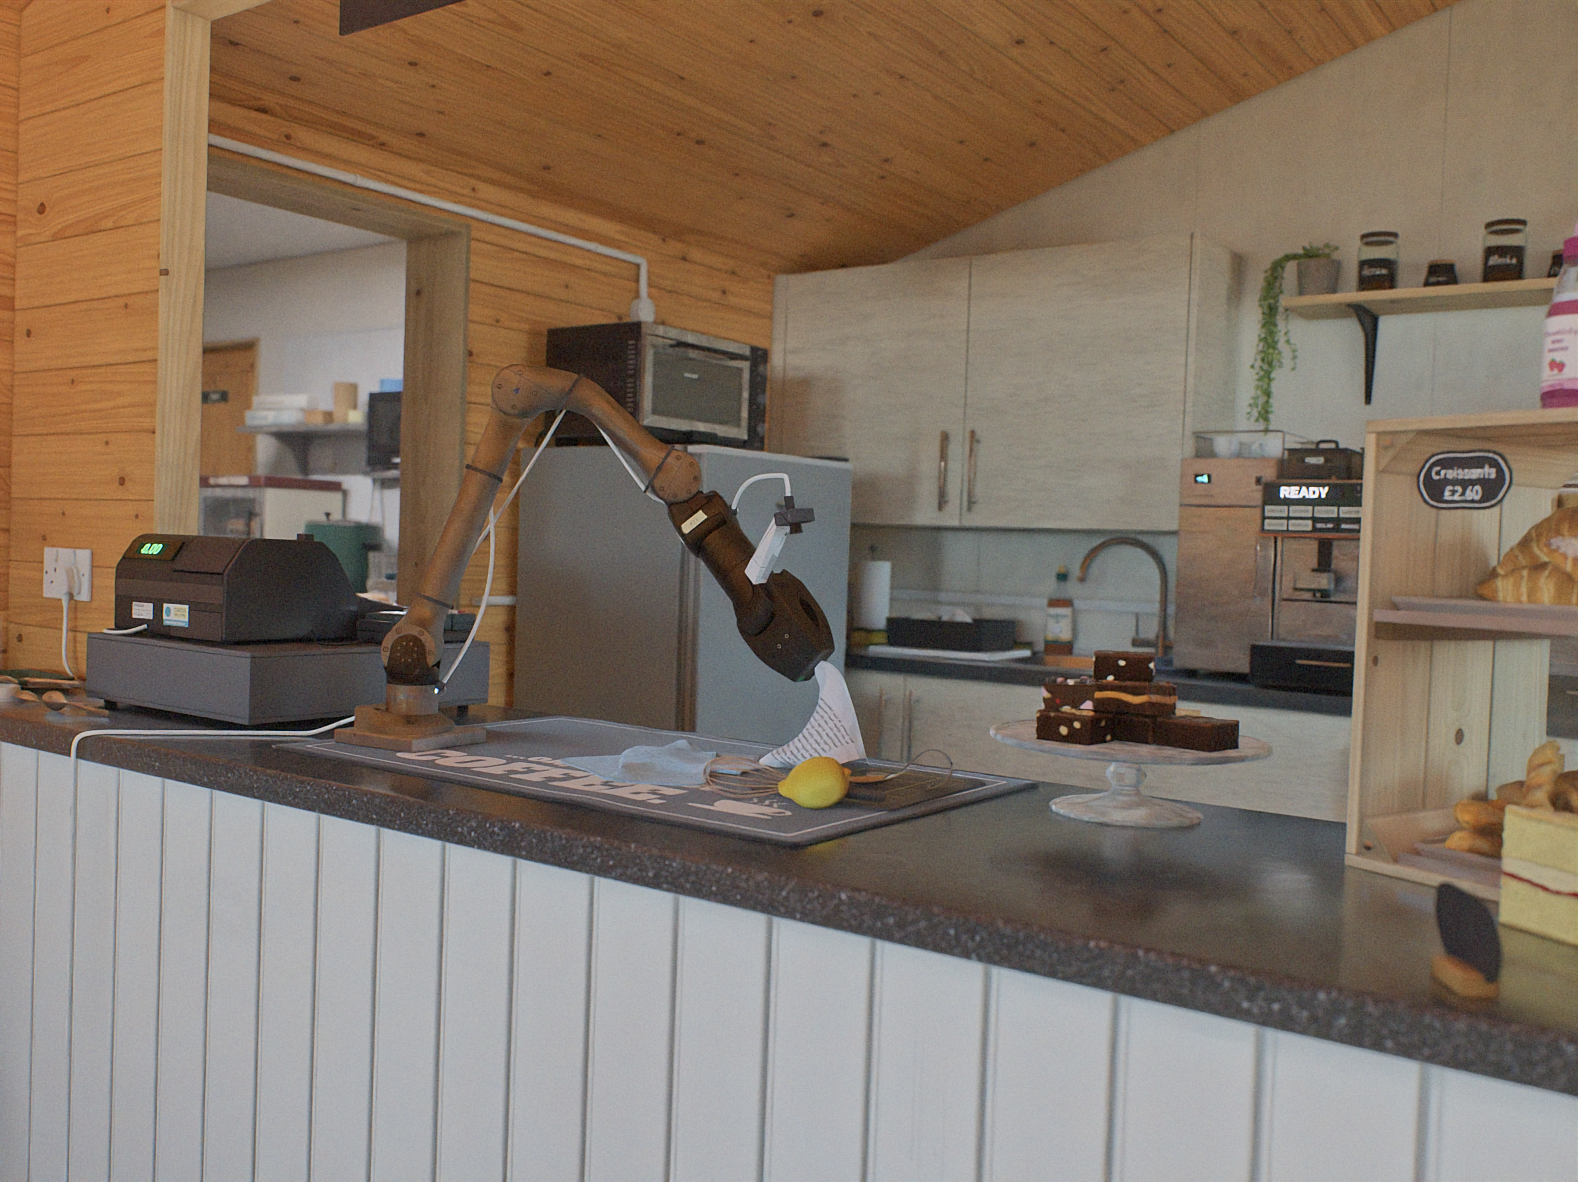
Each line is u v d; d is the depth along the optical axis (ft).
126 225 7.431
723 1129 4.005
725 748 6.004
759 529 10.250
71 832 5.860
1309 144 11.602
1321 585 9.950
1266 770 9.924
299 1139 5.166
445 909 4.697
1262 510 10.084
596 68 9.286
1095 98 11.283
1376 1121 2.978
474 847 4.473
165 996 5.684
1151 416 11.295
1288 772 9.835
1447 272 10.549
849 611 12.445
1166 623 12.030
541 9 8.504
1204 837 4.489
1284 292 11.721
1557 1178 2.780
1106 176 12.637
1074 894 3.666
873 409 12.832
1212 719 4.783
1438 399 11.030
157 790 5.717
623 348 10.325
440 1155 4.718
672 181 11.162
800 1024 3.850
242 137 8.863
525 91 9.383
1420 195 11.105
